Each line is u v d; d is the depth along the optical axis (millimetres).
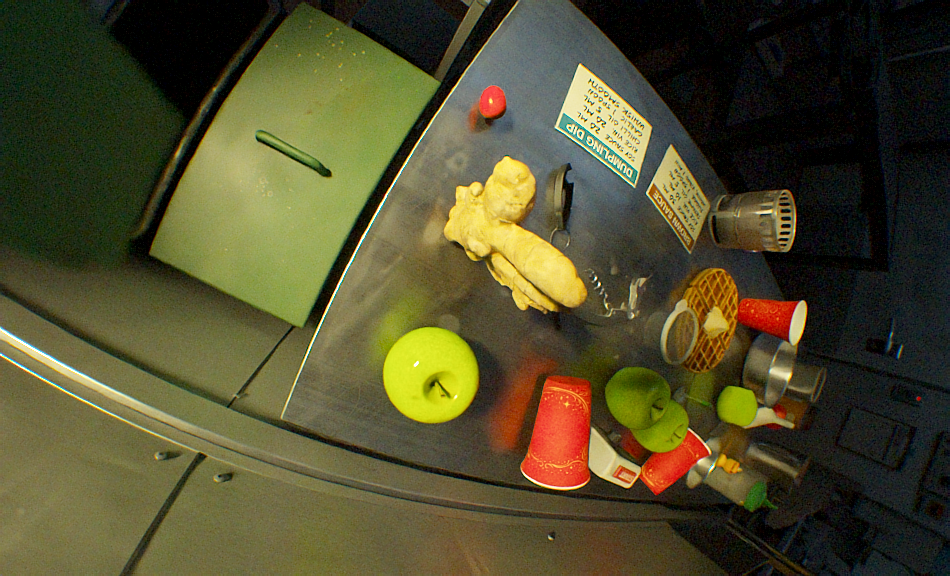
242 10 391
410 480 289
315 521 189
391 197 255
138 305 283
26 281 169
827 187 1494
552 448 303
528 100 280
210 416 210
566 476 296
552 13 268
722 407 493
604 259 350
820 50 964
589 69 297
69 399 132
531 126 286
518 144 285
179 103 521
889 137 486
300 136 421
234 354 334
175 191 364
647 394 325
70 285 217
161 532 112
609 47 302
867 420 970
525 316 324
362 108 446
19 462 79
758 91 769
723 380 526
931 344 806
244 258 426
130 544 95
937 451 657
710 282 426
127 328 235
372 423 285
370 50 427
